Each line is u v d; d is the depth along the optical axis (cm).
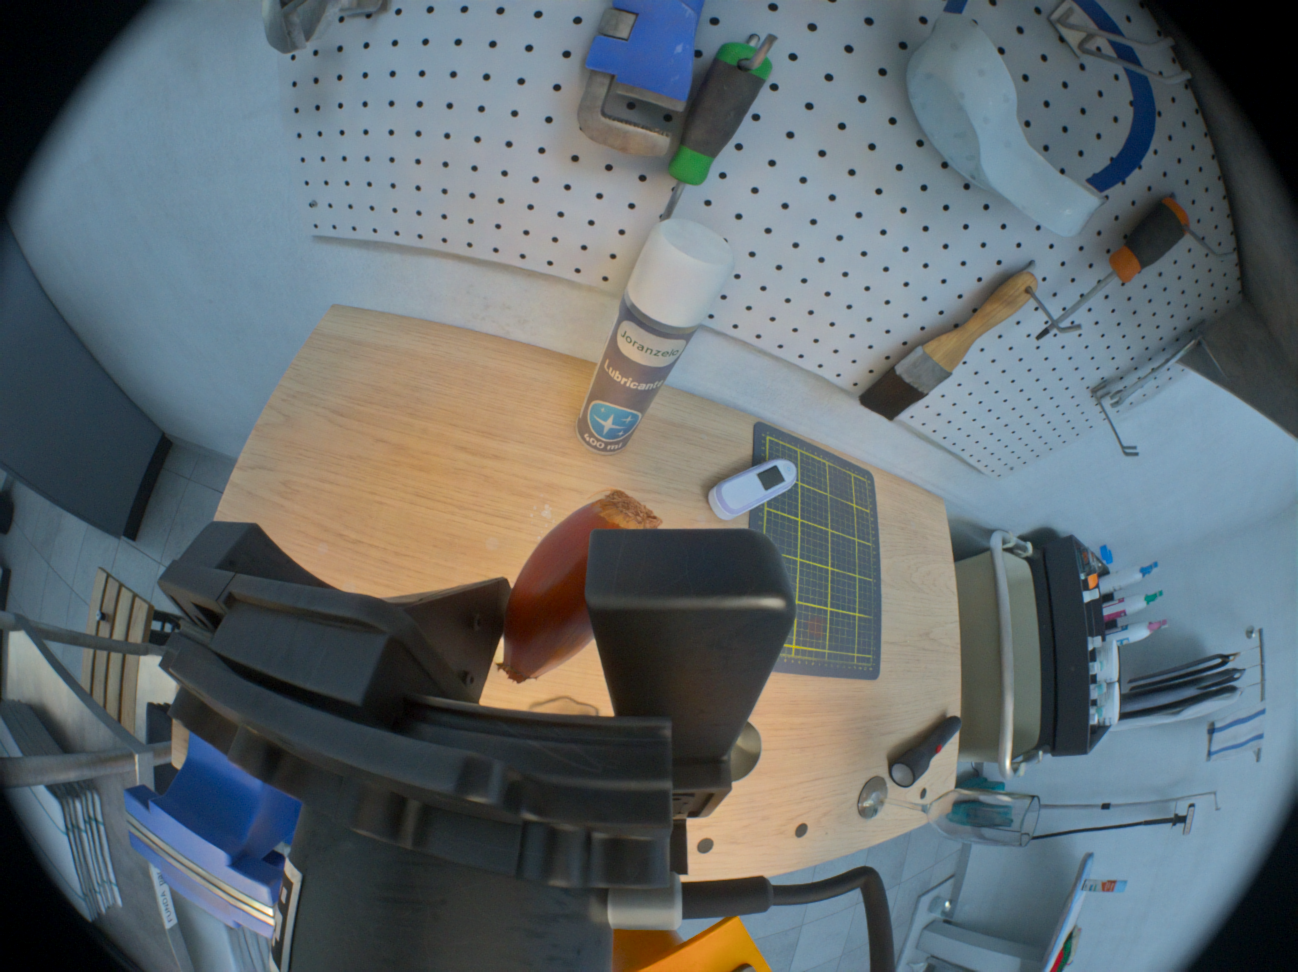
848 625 43.1
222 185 16.1
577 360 43.5
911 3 6.5
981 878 105.8
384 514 30.7
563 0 10.1
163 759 14.1
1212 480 28.3
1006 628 49.1
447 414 35.9
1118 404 24.8
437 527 32.1
